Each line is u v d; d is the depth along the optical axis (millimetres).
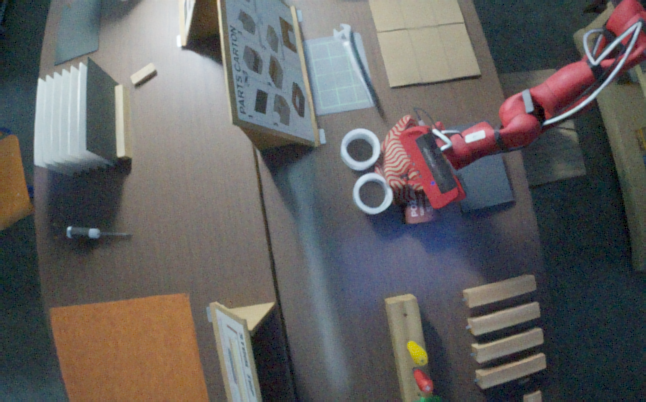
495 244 910
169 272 908
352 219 923
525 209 922
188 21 911
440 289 895
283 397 859
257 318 712
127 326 885
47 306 894
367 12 1010
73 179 947
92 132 791
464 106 965
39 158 783
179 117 969
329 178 939
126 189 941
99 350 875
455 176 779
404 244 913
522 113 652
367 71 979
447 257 907
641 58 467
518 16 1944
